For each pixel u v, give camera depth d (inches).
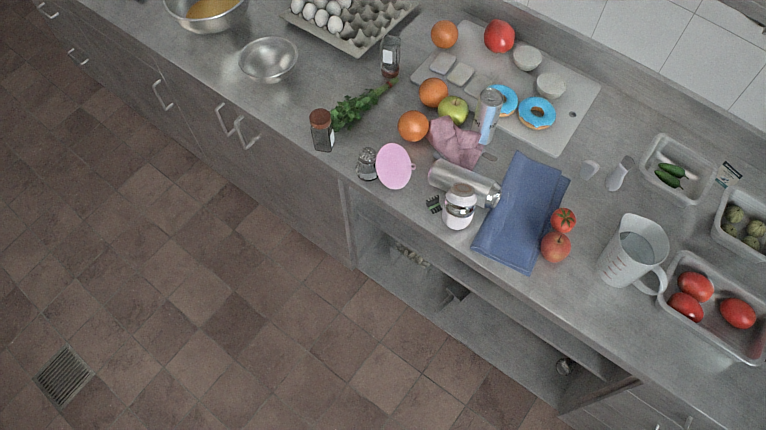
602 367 51.45
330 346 75.62
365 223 66.06
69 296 79.33
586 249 44.21
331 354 75.04
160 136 94.65
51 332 76.39
